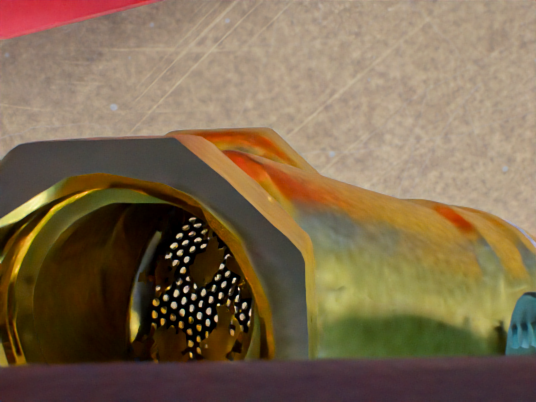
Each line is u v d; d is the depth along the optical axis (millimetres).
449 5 225
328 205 119
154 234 134
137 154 96
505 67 231
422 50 227
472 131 235
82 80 218
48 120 220
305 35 222
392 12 223
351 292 114
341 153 232
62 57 216
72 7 184
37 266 113
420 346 121
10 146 221
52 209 109
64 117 220
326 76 226
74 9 184
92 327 132
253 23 220
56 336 120
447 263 128
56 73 217
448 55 228
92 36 215
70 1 184
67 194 99
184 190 96
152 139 95
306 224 114
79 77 218
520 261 138
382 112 231
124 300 137
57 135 221
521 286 135
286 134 229
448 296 125
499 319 130
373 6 222
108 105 221
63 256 121
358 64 226
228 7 218
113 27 215
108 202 111
